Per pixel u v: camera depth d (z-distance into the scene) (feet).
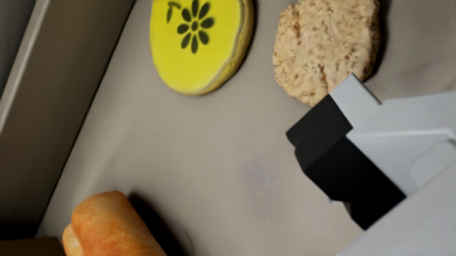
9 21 1.490
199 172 1.365
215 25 1.307
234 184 1.286
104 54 1.619
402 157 0.263
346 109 0.298
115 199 1.434
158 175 1.467
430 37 0.996
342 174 0.291
